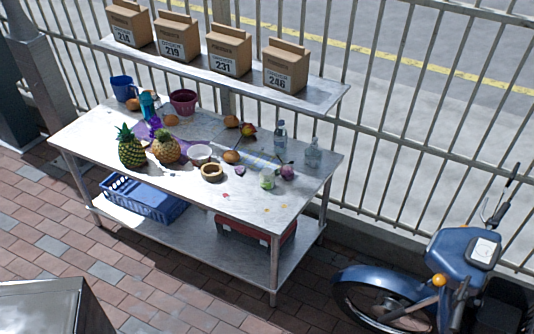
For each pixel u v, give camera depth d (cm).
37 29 314.1
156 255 308.2
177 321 275.9
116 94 277.5
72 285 213.9
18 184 352.6
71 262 304.8
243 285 292.5
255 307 282.1
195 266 302.2
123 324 275.3
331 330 272.0
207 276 297.6
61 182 353.8
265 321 276.1
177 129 264.0
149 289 291.0
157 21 227.7
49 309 205.7
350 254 307.8
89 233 320.8
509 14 171.8
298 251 281.7
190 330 272.2
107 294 288.6
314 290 290.5
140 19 236.9
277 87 219.3
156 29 229.7
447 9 180.2
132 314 279.4
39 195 344.8
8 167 365.1
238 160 244.9
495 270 271.8
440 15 183.7
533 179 215.8
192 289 290.4
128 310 281.2
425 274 292.1
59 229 323.3
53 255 309.3
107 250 311.2
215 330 272.2
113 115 273.3
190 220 298.4
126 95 277.4
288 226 218.6
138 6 232.0
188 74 232.2
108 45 249.4
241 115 279.1
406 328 272.4
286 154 249.9
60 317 203.1
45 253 309.8
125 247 312.7
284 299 285.7
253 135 260.5
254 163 245.2
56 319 202.5
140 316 278.5
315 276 296.6
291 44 204.9
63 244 314.7
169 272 299.3
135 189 316.5
